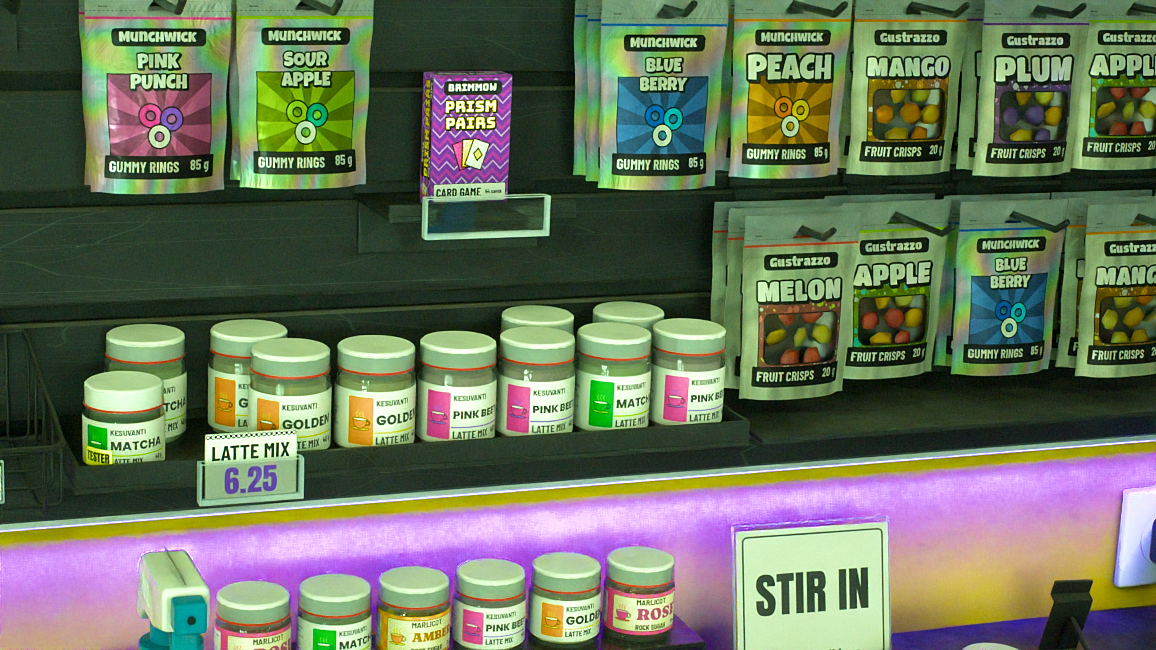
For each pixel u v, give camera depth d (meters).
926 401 1.638
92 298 1.459
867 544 1.641
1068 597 1.734
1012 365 1.656
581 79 1.514
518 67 1.529
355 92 1.442
